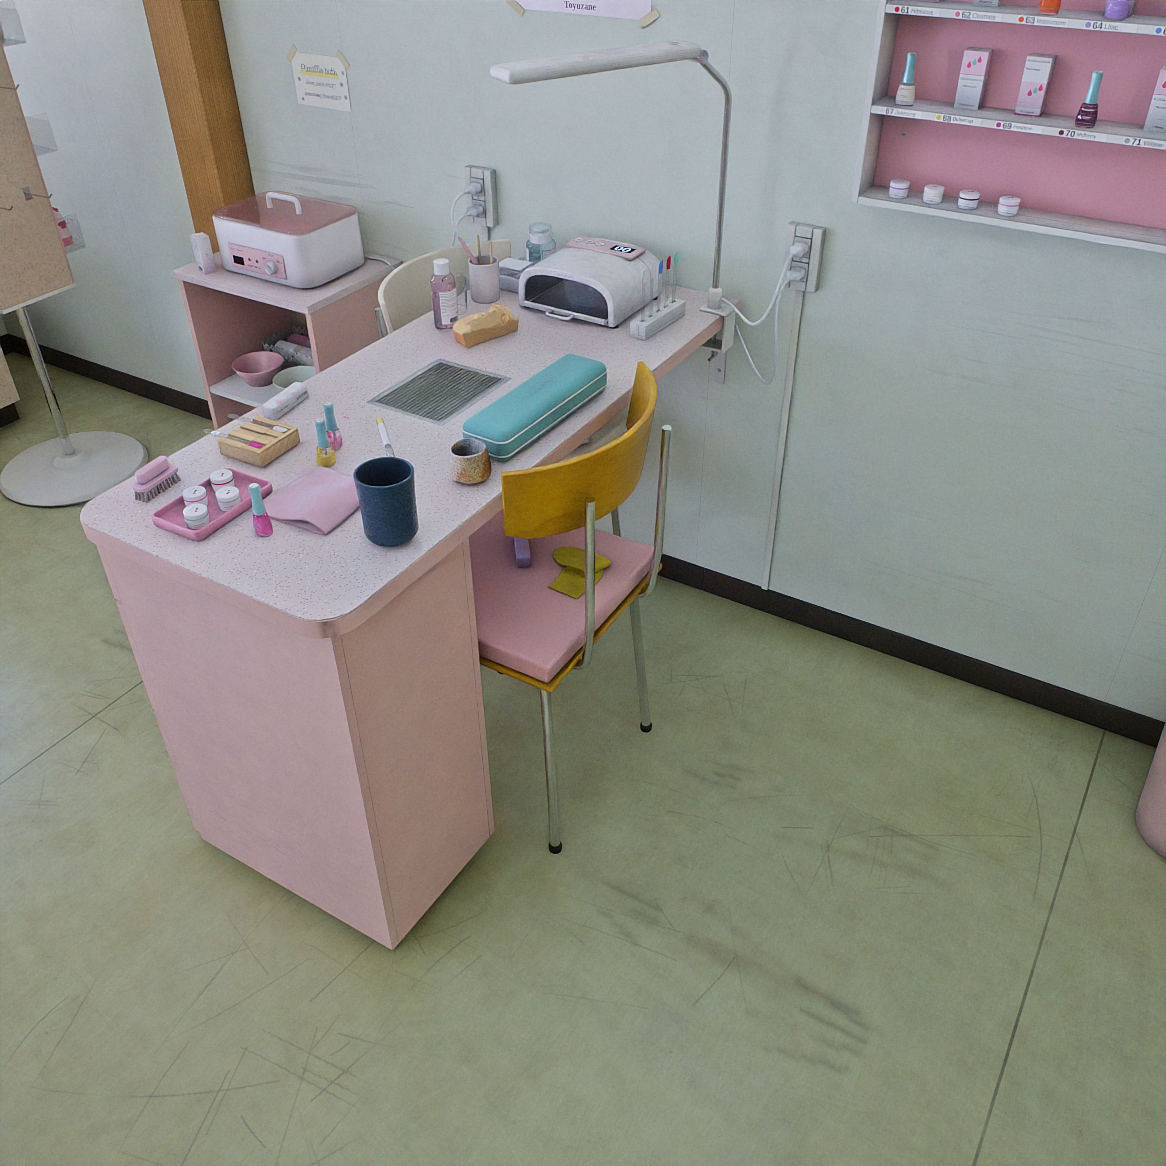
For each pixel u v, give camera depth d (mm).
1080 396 1856
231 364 2696
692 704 2239
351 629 1330
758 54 1843
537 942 1781
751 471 2308
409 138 2329
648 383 1692
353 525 1469
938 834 1957
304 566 1393
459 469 1528
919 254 1876
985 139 1716
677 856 1922
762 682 2292
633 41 1949
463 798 1787
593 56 1649
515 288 2130
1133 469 1873
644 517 2542
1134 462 1866
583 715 2216
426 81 2229
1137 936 1781
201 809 1854
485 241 2254
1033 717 2200
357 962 1754
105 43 2672
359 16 2234
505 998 1699
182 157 2579
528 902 1845
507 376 1837
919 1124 1534
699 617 2473
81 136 2907
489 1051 1628
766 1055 1619
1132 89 1576
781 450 2228
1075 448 1908
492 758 2120
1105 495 1923
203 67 2426
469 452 1570
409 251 2498
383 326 2136
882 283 1938
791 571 2392
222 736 1655
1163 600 1968
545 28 2027
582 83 2045
